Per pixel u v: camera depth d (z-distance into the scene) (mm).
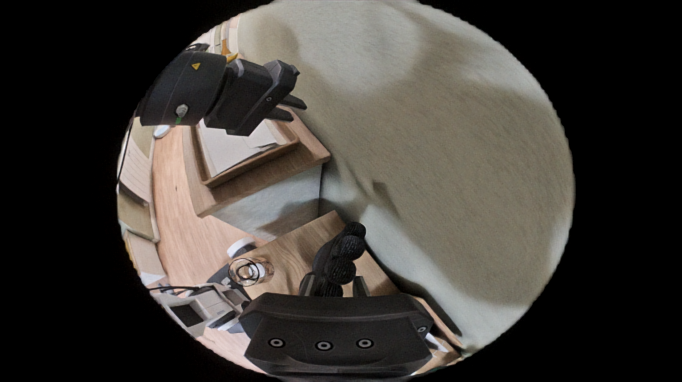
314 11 115
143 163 878
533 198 77
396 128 162
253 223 419
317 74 210
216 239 1037
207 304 341
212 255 978
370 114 180
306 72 228
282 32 198
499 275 124
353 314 79
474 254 150
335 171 351
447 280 213
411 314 76
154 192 1053
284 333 59
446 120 113
